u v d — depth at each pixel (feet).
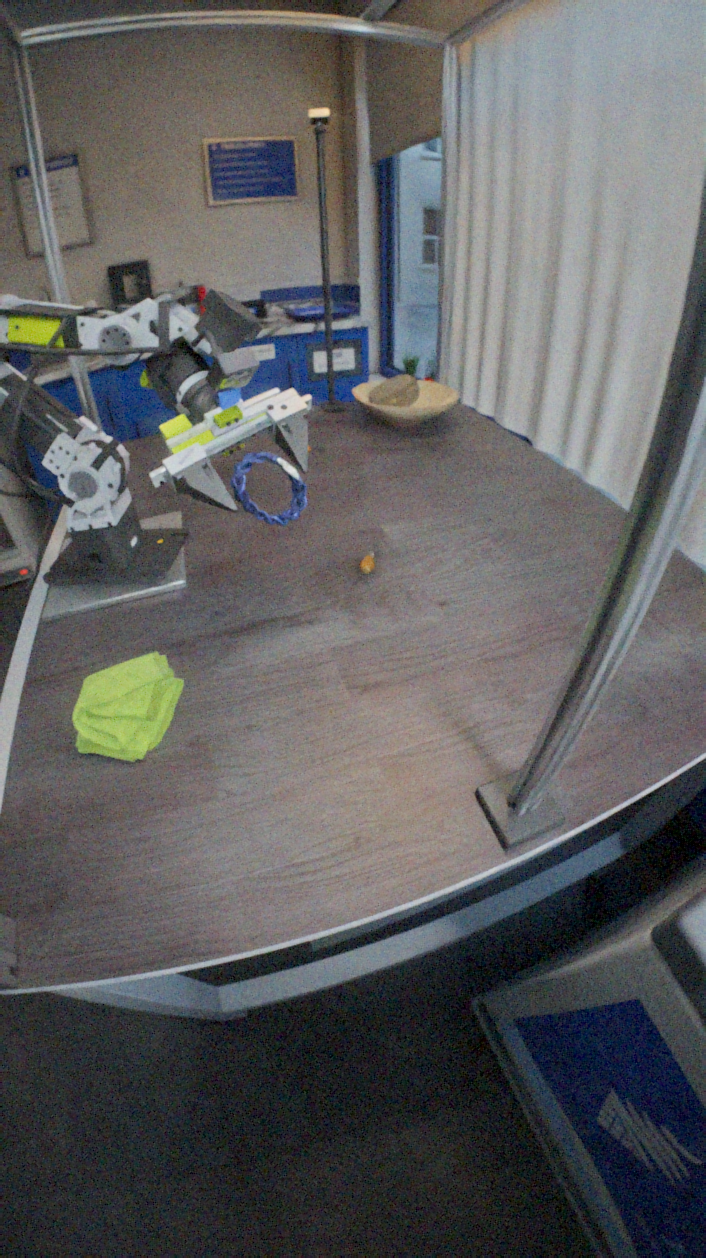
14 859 1.100
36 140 1.859
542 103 1.875
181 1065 2.269
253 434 1.629
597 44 1.357
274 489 2.738
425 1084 2.208
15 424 1.288
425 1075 2.255
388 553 2.204
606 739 1.399
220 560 2.202
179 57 3.880
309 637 1.799
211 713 1.535
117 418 5.665
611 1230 1.009
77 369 3.023
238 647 1.767
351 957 2.356
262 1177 1.733
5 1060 2.068
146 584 2.021
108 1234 1.340
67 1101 1.948
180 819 1.243
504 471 2.883
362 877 1.122
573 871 2.660
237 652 1.747
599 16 1.247
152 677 1.488
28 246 4.894
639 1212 0.835
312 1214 1.563
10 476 5.695
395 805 1.279
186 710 1.544
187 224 5.637
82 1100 1.974
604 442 2.565
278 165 5.437
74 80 3.615
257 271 6.495
